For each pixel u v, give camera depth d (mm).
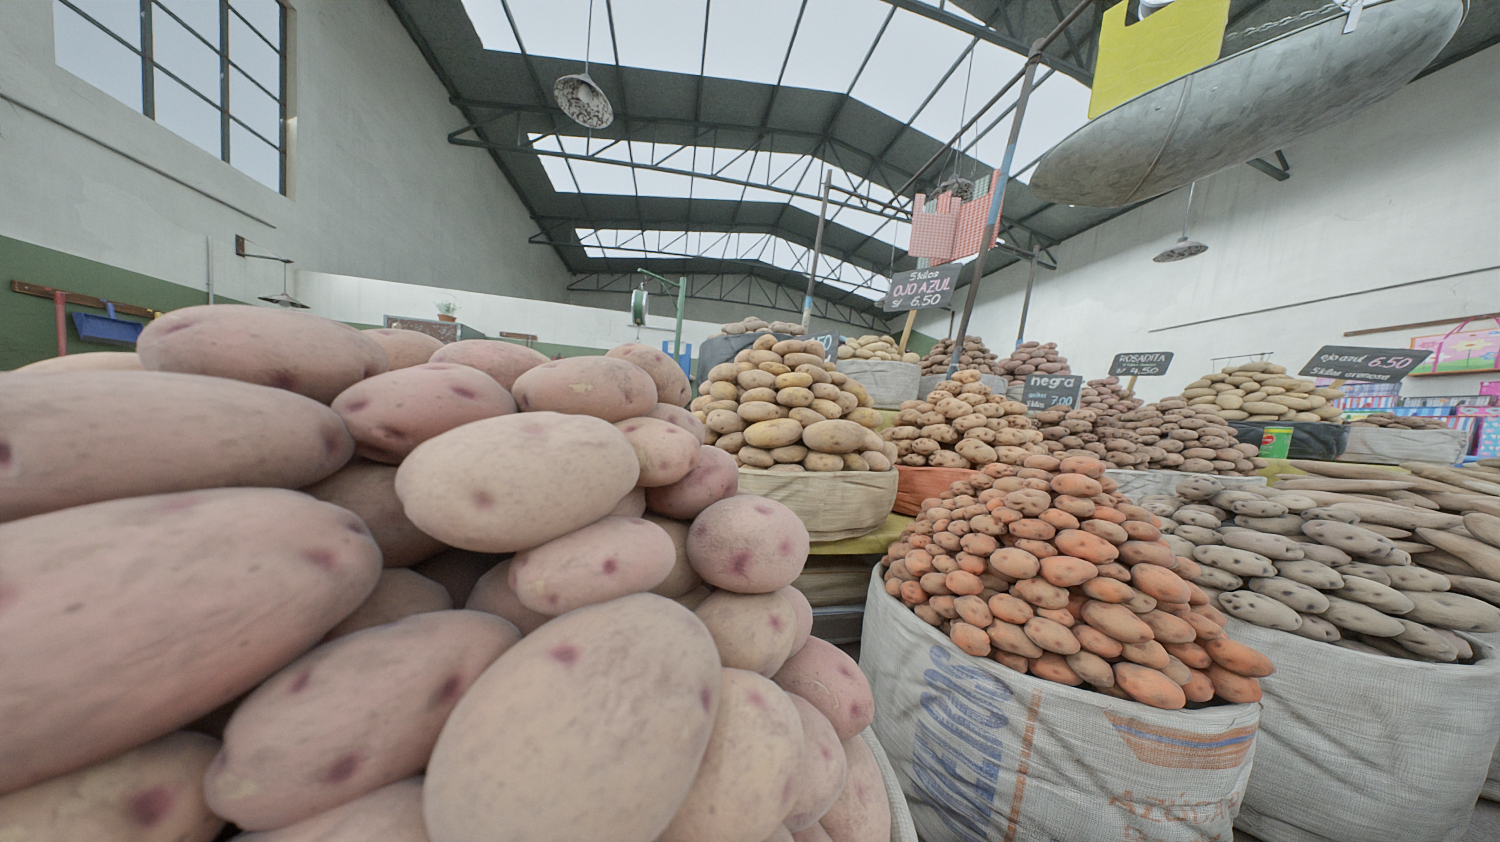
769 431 677
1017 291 8613
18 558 68
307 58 3215
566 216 8160
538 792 73
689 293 12256
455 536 109
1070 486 477
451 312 3373
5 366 1900
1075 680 405
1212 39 715
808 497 659
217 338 116
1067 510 475
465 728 82
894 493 812
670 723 90
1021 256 7529
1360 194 4315
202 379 103
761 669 171
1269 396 1566
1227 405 1618
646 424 190
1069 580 422
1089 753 378
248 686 85
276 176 3140
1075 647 401
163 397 91
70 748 64
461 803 73
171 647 70
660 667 100
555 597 118
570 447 126
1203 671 404
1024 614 435
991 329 9234
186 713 76
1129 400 2128
